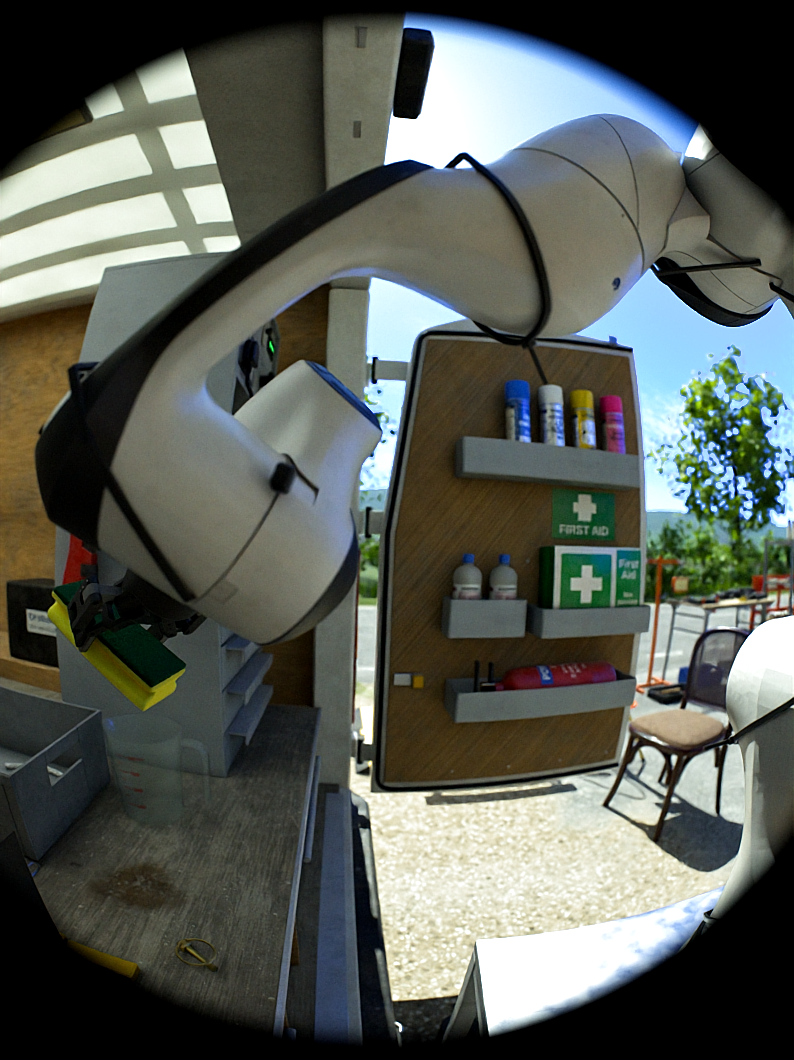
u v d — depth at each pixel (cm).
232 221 85.8
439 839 161.2
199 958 26.9
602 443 113.4
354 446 26.5
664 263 24.9
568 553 105.1
